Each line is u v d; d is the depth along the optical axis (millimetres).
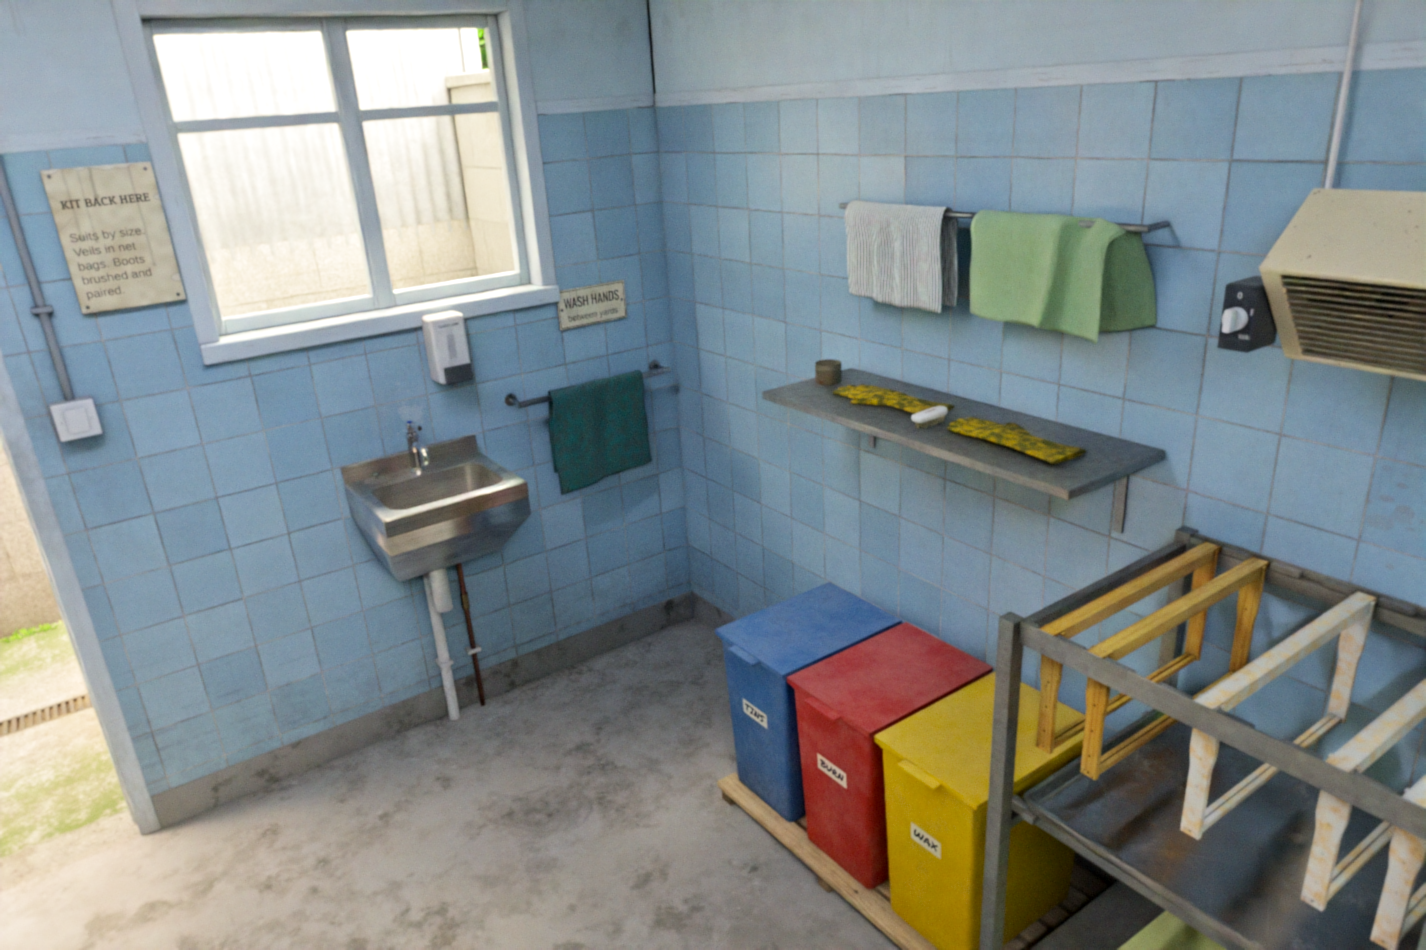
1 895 2515
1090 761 1546
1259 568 1685
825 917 2285
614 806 2689
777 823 2519
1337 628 1507
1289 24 1518
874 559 2683
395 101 4108
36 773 2990
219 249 3893
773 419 2901
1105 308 1848
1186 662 1824
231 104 3783
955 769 1951
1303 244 1370
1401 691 1634
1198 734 1371
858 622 2507
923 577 2537
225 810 2773
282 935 2335
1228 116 1623
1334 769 1195
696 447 3307
